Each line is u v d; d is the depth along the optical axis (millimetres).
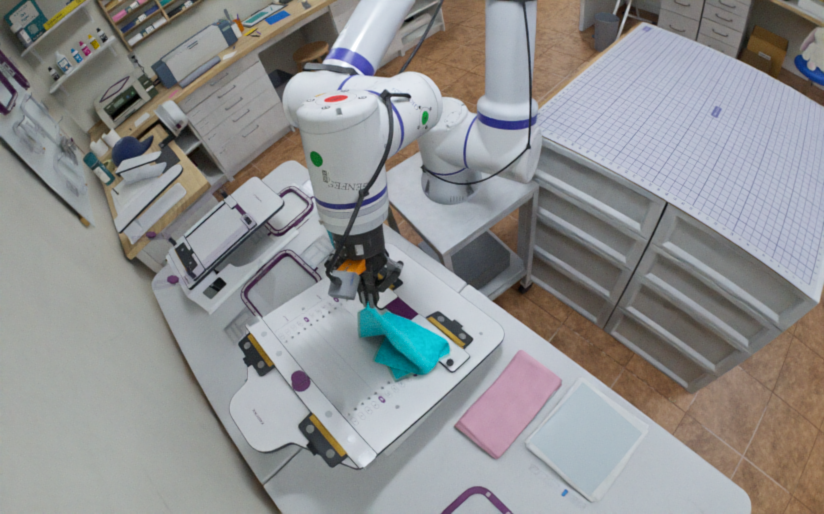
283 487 830
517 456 770
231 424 943
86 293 854
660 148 980
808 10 1495
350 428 696
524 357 854
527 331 918
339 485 812
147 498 509
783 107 967
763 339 865
